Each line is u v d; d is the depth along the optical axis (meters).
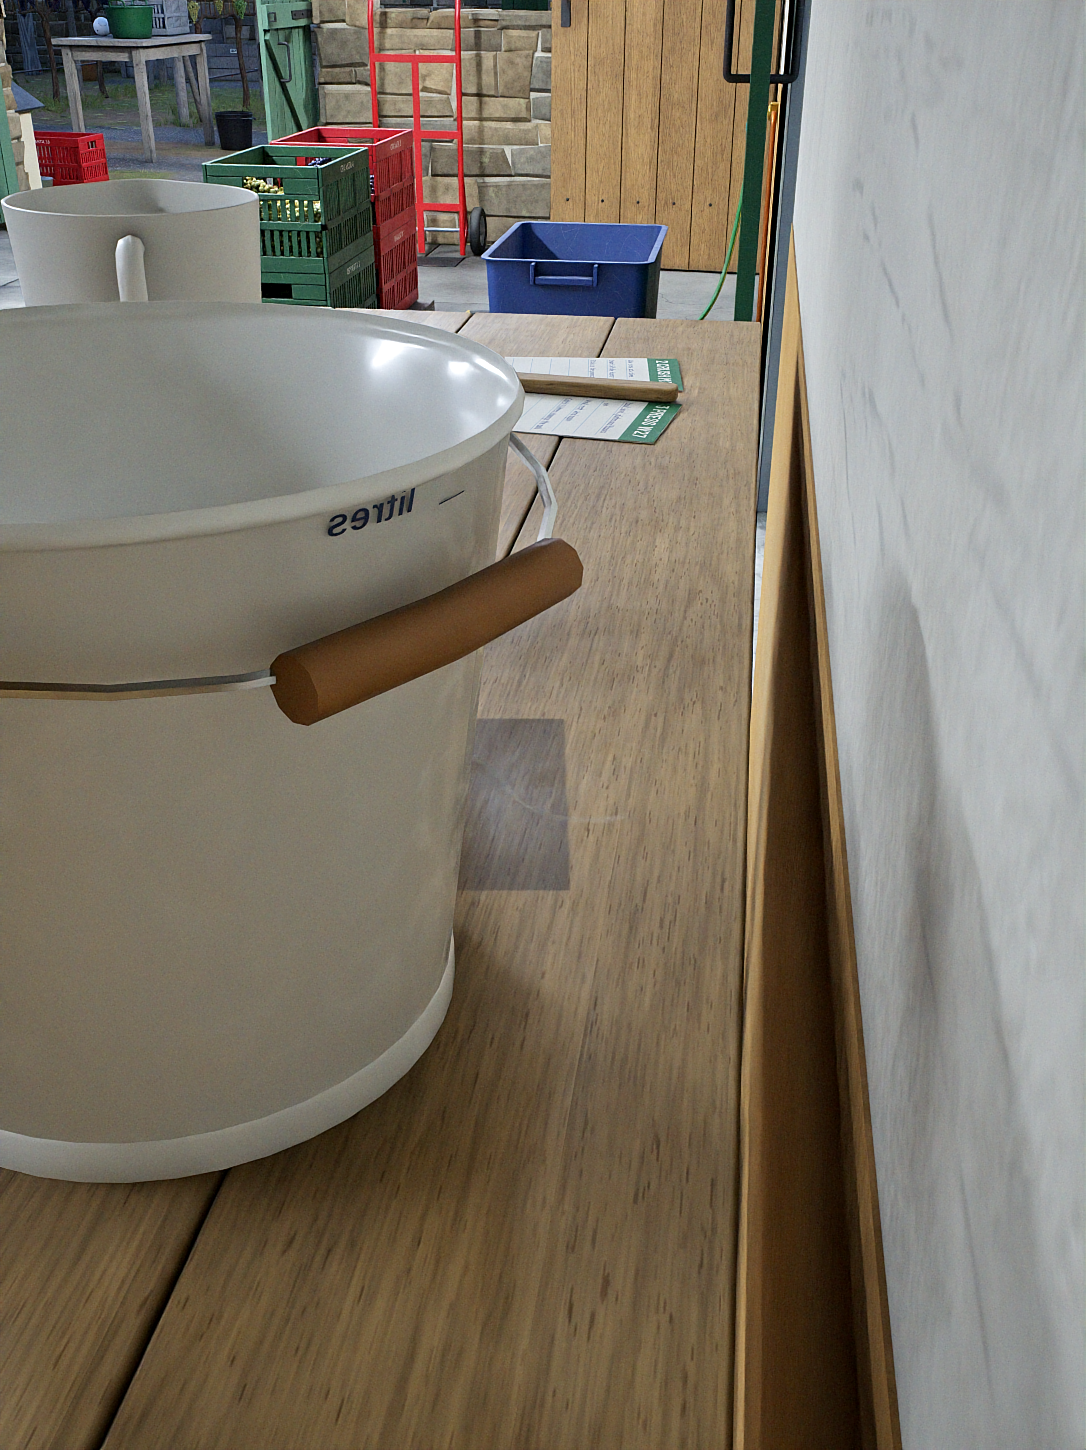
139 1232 0.371
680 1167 0.392
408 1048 0.422
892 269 0.517
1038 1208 0.208
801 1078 0.658
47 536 0.279
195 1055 0.368
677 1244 0.368
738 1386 1.113
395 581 0.329
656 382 1.106
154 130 11.719
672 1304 0.352
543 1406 0.327
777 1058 0.865
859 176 0.721
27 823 0.320
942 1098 0.293
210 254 0.817
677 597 0.754
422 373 0.444
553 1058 0.431
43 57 18.325
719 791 0.573
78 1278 0.358
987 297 0.307
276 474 0.486
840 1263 0.446
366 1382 0.332
